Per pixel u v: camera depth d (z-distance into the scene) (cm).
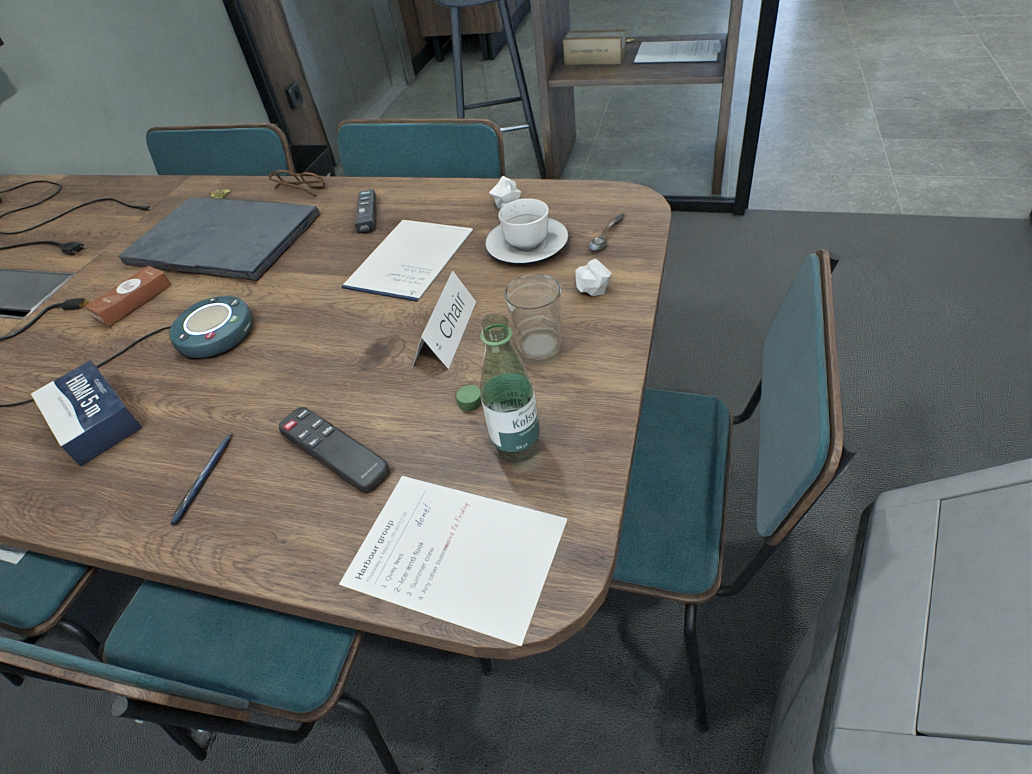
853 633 65.8
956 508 66.3
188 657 93.7
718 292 207.0
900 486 149.5
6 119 161.2
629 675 127.8
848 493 150.0
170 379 95.4
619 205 113.4
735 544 144.7
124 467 83.9
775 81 314.2
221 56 230.2
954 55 310.9
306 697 87.5
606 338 89.5
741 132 281.3
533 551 67.7
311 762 123.8
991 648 53.7
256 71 246.8
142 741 130.4
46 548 76.8
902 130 265.4
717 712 121.0
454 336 92.2
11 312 129.2
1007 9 344.6
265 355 96.5
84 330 107.5
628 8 422.4
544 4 220.6
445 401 84.9
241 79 241.4
